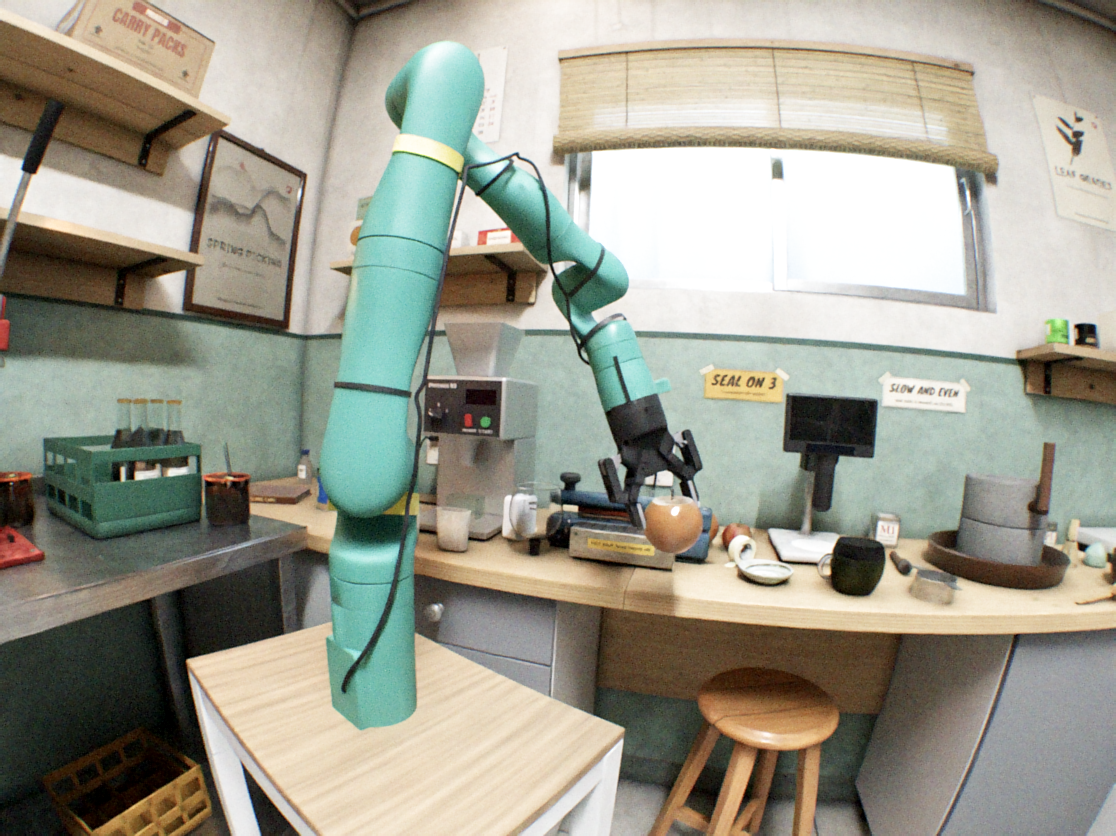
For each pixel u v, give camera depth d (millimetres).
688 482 654
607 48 1215
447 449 1162
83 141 726
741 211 1282
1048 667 569
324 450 447
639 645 1277
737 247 1292
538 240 578
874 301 1091
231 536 759
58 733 724
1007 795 579
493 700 555
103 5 519
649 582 790
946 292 1092
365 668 470
